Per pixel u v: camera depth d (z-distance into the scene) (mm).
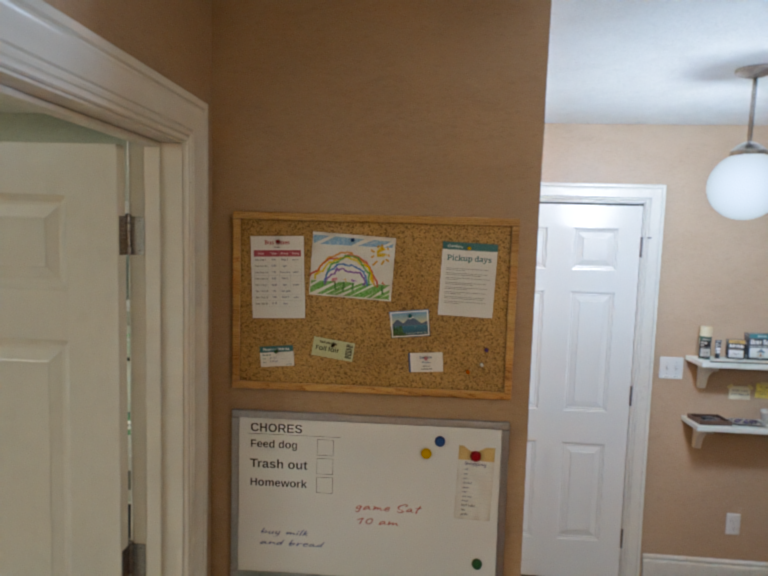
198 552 1484
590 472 3134
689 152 2951
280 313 1538
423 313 1513
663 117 2784
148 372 1373
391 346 1528
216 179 1529
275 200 1524
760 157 1942
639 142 2962
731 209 1987
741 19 1558
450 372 1524
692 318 3025
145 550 1426
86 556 1394
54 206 1332
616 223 3006
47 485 1390
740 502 3097
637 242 3008
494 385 1520
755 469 3076
